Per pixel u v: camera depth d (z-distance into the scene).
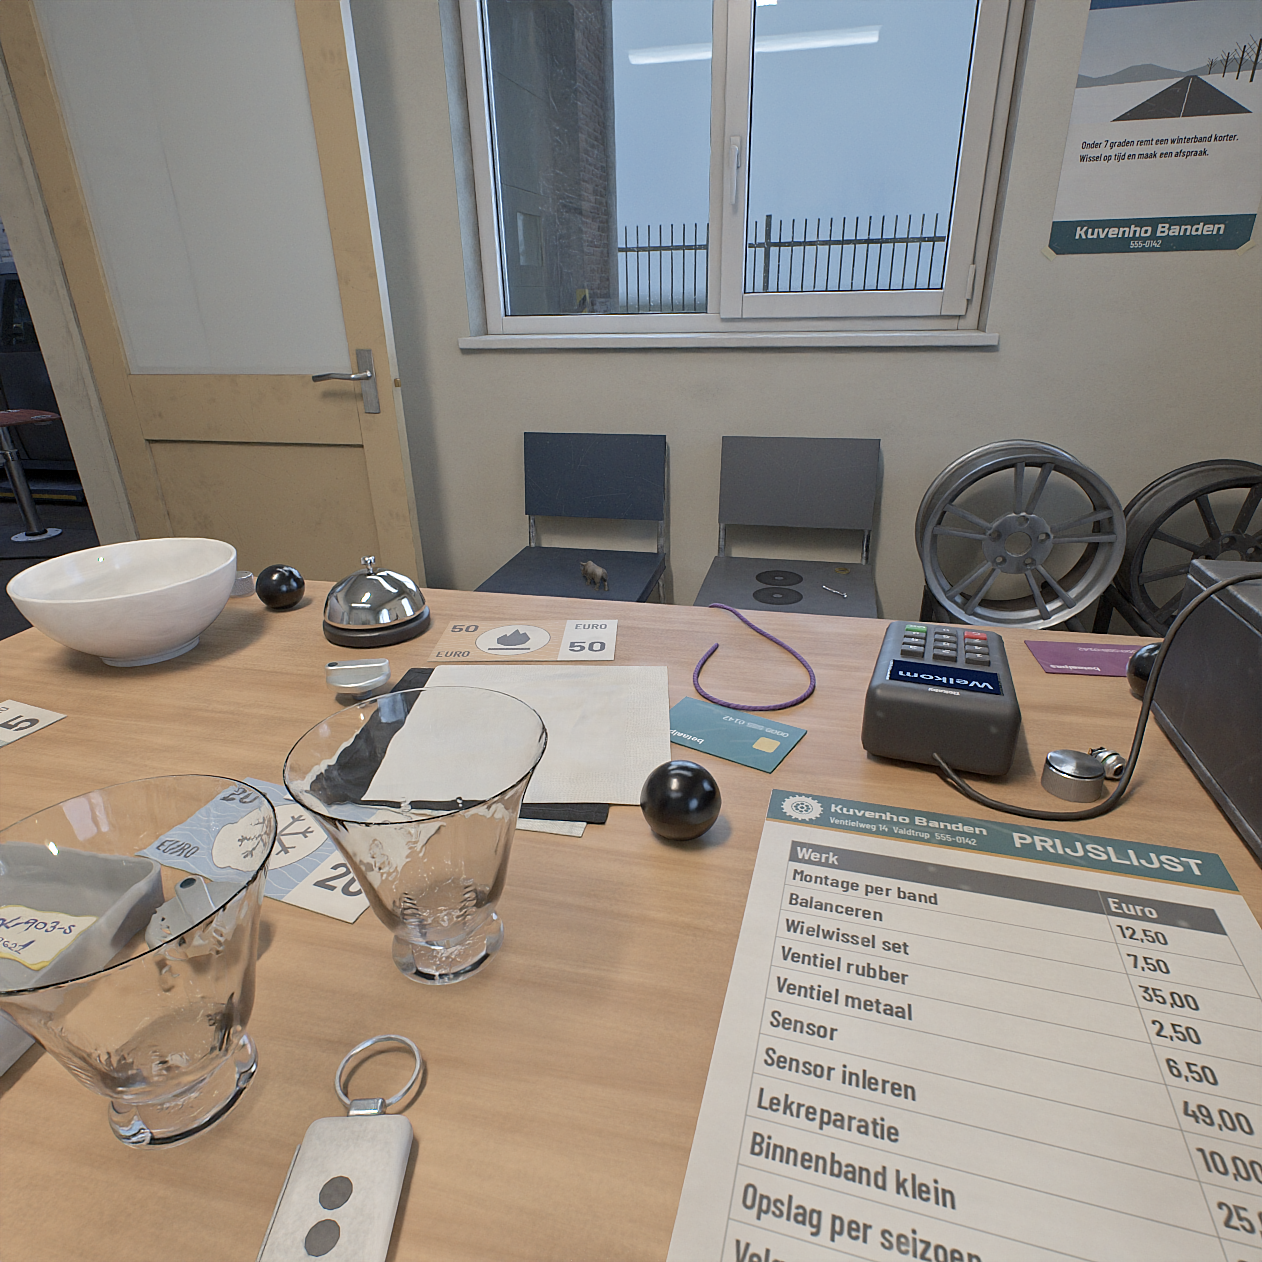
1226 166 1.754
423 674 0.568
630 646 0.610
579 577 2.148
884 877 0.365
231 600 0.721
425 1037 0.294
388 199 2.203
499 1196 0.242
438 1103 0.270
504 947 0.333
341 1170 0.238
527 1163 0.251
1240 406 1.928
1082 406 2.007
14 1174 0.251
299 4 1.652
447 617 0.673
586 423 2.325
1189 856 0.373
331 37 1.663
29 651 0.626
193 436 2.131
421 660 0.595
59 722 0.519
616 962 0.325
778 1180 0.242
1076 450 2.051
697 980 0.315
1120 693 0.525
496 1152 0.254
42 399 4.877
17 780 0.458
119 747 0.489
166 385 2.088
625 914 0.349
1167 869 0.366
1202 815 0.405
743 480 2.193
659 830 0.384
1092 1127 0.255
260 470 2.141
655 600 2.500
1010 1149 0.250
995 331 1.986
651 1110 0.266
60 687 0.566
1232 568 0.435
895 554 2.266
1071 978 0.310
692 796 0.377
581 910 0.352
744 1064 0.279
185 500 2.238
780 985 0.310
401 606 0.620
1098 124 1.777
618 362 2.233
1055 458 1.773
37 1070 0.285
